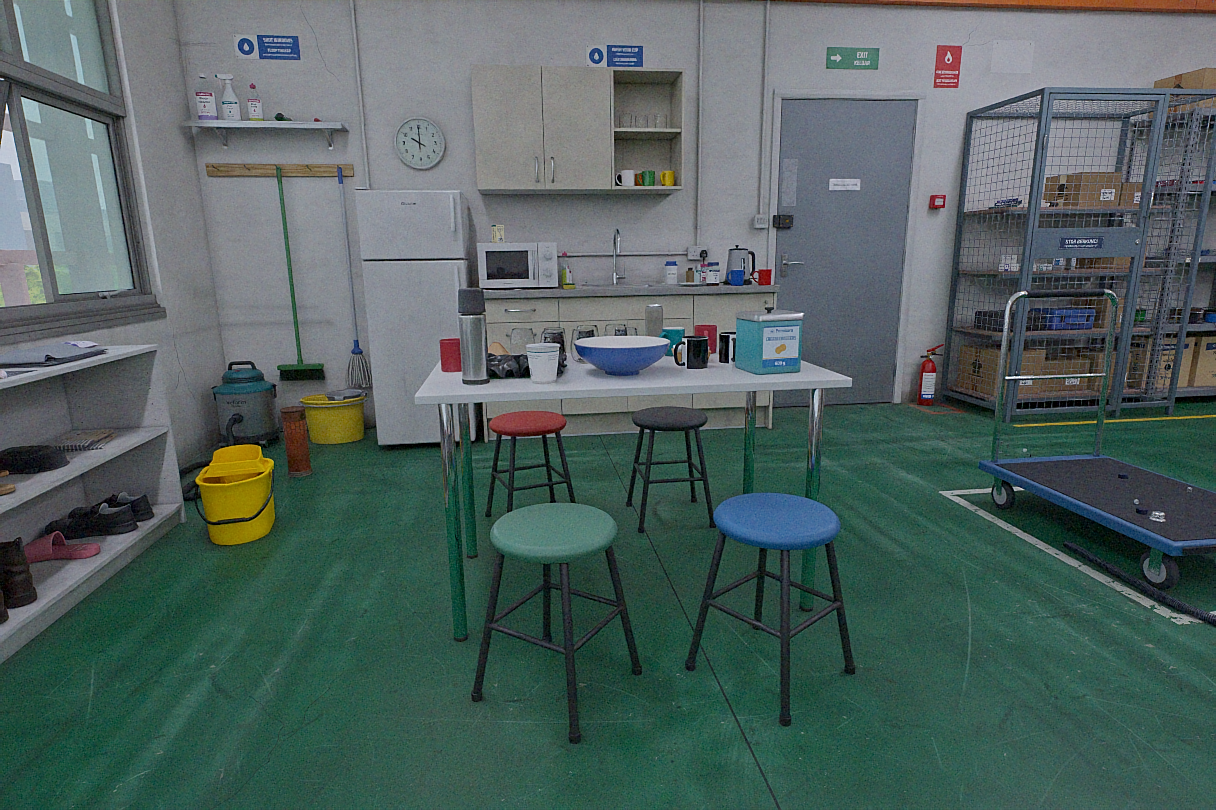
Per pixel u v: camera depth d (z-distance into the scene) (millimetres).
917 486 3216
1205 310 5059
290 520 2908
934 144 4636
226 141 4051
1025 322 4243
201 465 3670
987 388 4665
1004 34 4541
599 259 4497
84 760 1527
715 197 4513
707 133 4418
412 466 3638
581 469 3544
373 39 4045
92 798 1418
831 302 4779
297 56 4009
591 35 4201
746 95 4401
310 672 1834
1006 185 4767
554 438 4159
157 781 1461
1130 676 1770
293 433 3441
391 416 3878
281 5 3946
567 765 1484
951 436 4076
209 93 3869
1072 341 5096
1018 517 2827
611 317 4027
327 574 2403
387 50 4067
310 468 3541
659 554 2523
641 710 1660
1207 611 2082
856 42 4423
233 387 3926
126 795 1424
